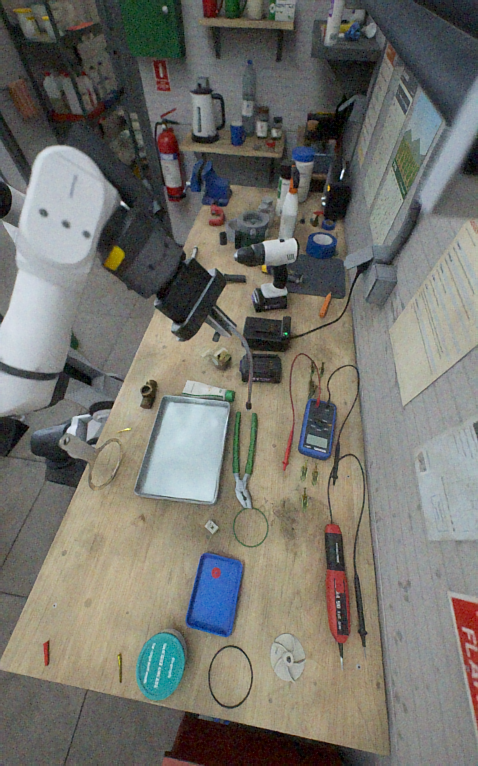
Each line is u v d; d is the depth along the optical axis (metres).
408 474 0.492
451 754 0.328
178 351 0.844
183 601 0.525
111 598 0.526
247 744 0.519
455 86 0.175
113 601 0.524
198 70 1.624
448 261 0.457
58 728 1.031
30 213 0.253
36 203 0.253
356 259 0.718
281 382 0.789
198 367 0.813
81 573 0.546
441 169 0.166
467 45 0.190
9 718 1.043
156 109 1.802
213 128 1.669
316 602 0.527
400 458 0.525
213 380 0.790
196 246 1.107
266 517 0.604
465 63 0.176
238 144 1.681
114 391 1.045
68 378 0.396
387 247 0.707
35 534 1.365
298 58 1.527
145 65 1.639
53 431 1.276
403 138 0.710
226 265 1.069
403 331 0.575
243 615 0.515
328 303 0.941
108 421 0.719
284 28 1.352
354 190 1.149
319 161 1.346
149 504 0.615
